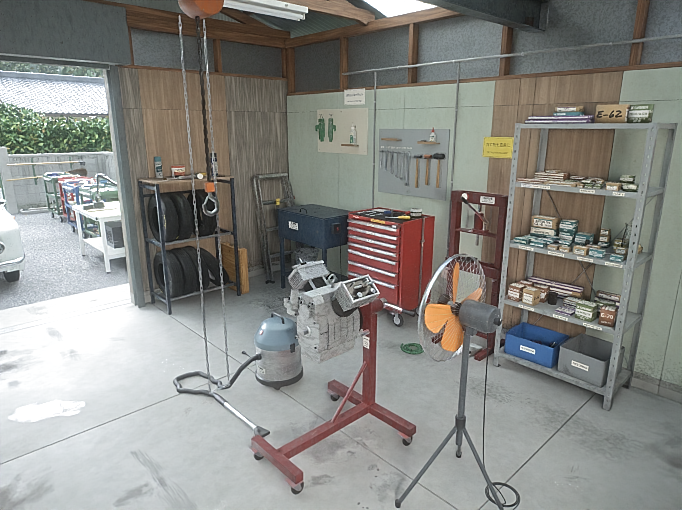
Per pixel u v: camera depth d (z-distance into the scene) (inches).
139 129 178.29
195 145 194.60
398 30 171.65
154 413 118.56
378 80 182.61
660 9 114.42
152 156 183.52
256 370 132.61
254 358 125.36
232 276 206.07
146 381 133.41
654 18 115.60
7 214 211.70
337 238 186.80
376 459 102.34
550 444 107.28
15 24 137.80
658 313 123.32
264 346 124.67
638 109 106.43
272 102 215.82
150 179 176.26
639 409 120.64
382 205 188.08
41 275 227.90
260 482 95.67
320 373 137.91
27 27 139.85
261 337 125.70
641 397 126.00
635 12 118.22
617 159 123.98
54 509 88.83
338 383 122.51
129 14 169.19
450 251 154.40
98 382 132.84
